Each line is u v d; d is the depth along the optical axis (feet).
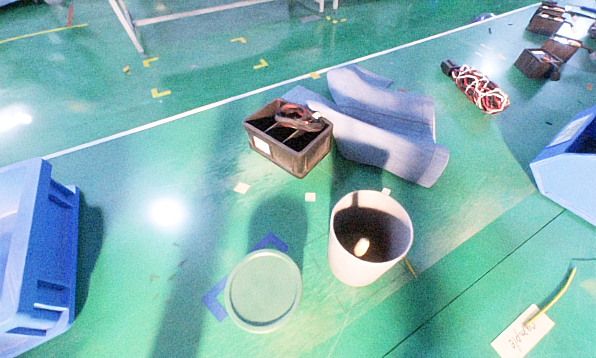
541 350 0.789
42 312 0.767
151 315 0.857
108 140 1.422
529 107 1.585
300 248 1.008
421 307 0.866
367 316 0.850
